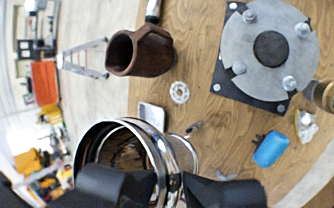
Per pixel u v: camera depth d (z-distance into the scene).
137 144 0.216
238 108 0.309
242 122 0.310
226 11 0.253
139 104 0.450
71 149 5.931
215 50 0.306
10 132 5.663
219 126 0.347
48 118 4.326
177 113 0.411
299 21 0.121
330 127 0.175
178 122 0.417
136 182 0.051
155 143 0.103
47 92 3.667
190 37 0.331
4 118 5.150
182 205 0.524
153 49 0.265
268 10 0.144
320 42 0.159
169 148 0.103
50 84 3.708
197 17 0.305
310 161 0.212
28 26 5.608
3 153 5.023
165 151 0.100
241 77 0.198
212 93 0.338
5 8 3.276
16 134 6.165
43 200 4.110
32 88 3.150
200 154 0.401
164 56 0.295
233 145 0.335
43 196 4.052
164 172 0.088
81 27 2.269
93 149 0.134
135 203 0.062
